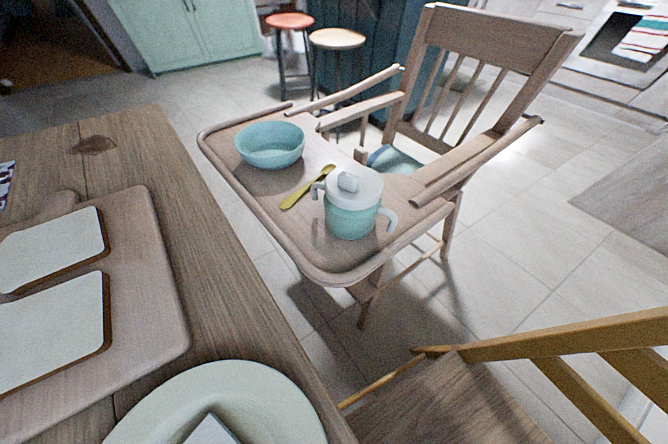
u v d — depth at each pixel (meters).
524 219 1.263
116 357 0.224
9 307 0.243
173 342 0.233
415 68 0.579
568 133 1.789
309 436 0.191
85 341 0.223
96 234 0.300
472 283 1.037
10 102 2.069
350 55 1.598
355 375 0.824
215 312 0.266
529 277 1.056
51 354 0.217
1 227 0.339
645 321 0.222
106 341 0.227
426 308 0.969
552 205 1.327
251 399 0.207
